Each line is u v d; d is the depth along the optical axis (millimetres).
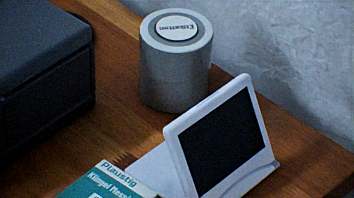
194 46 877
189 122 790
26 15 863
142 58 901
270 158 865
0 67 803
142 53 897
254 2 955
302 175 865
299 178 862
